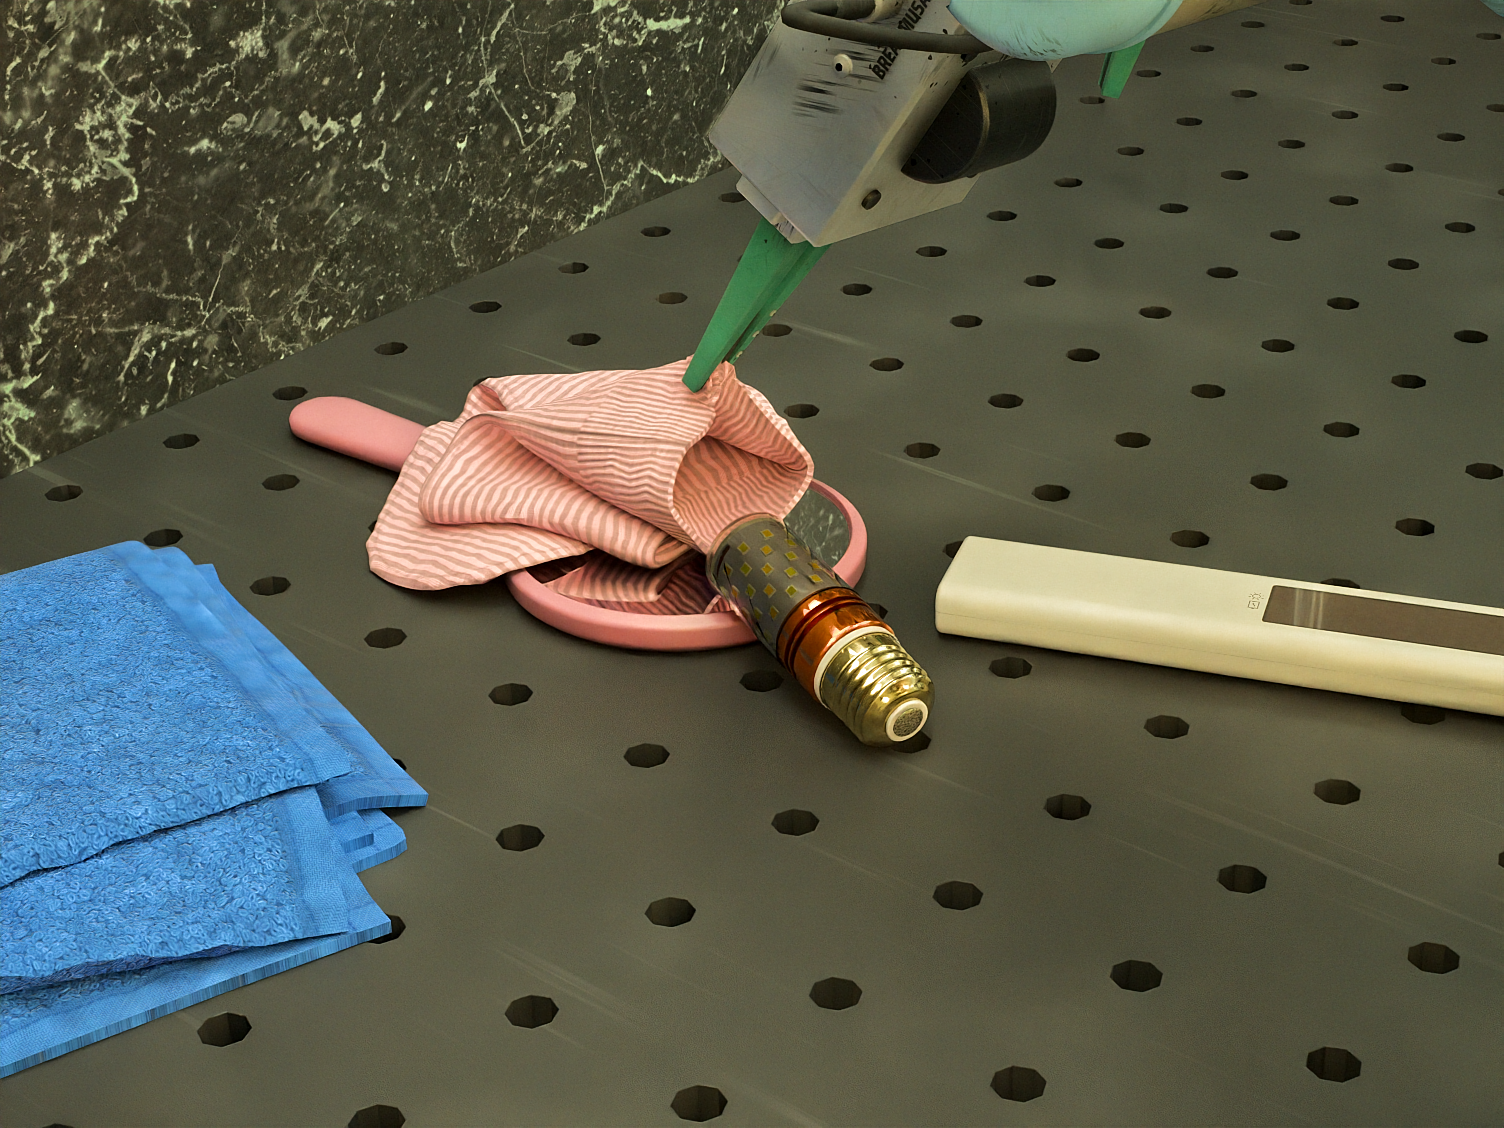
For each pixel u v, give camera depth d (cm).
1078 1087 56.8
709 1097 57.3
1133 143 112.6
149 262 87.6
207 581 74.7
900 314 96.1
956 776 68.0
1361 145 111.7
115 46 83.8
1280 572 77.6
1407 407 87.8
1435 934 61.4
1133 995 59.6
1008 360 92.1
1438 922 61.8
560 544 77.0
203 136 87.8
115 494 84.2
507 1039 58.7
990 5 49.4
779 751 69.3
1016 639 73.4
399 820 66.8
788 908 63.0
